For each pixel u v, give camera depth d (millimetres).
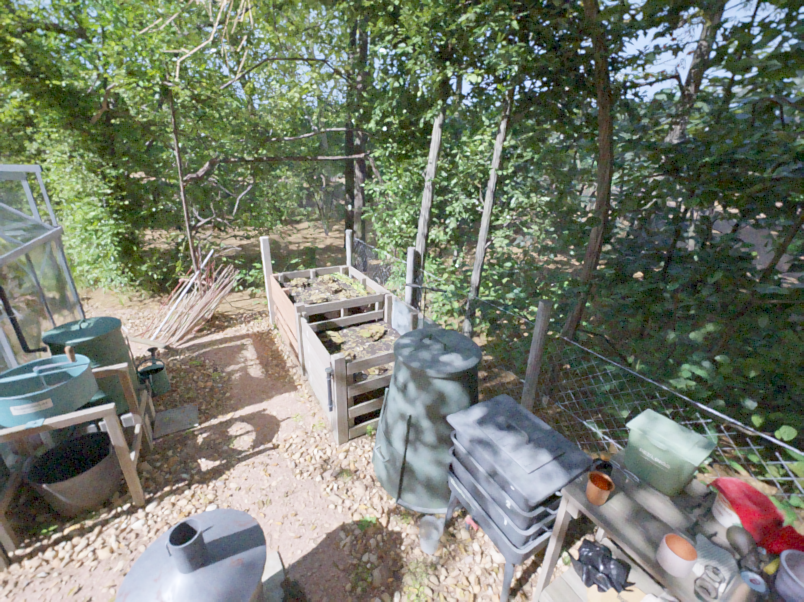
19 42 2951
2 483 1913
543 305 2000
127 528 1849
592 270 2329
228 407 2782
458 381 1826
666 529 1110
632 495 1222
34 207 2608
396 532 1883
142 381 2812
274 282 3799
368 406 2456
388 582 1631
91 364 2080
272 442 2430
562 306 2192
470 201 3003
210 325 4192
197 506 1994
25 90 3659
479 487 1536
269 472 2209
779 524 1065
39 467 1900
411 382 1861
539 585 1429
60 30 3656
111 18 3048
